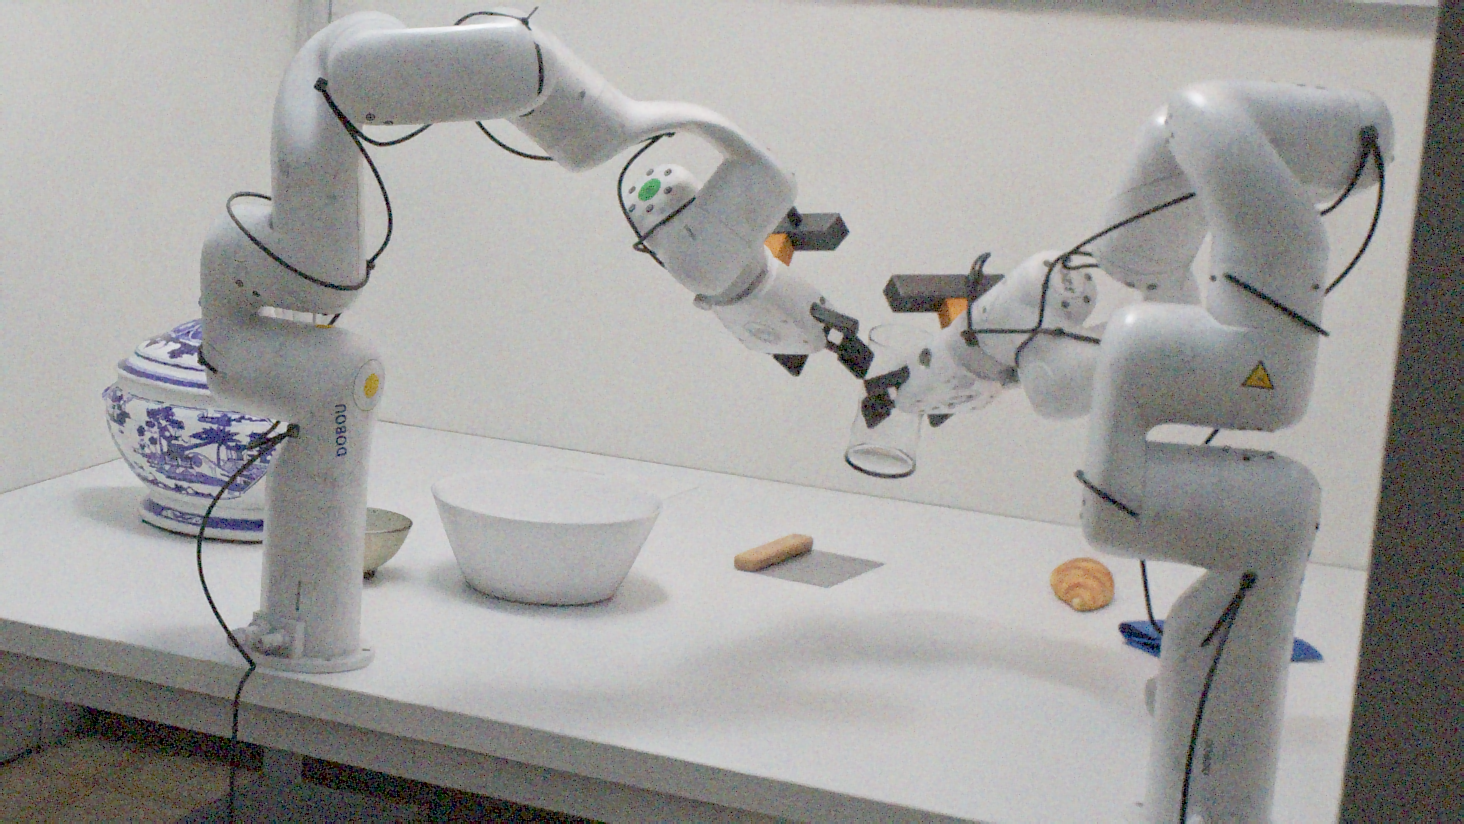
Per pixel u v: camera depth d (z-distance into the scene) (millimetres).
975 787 2206
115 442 2984
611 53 3406
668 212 2437
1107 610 2802
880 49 3232
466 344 3564
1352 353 3009
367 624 2618
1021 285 2385
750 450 3383
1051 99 3138
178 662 2491
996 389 2542
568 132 2352
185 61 3345
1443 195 564
